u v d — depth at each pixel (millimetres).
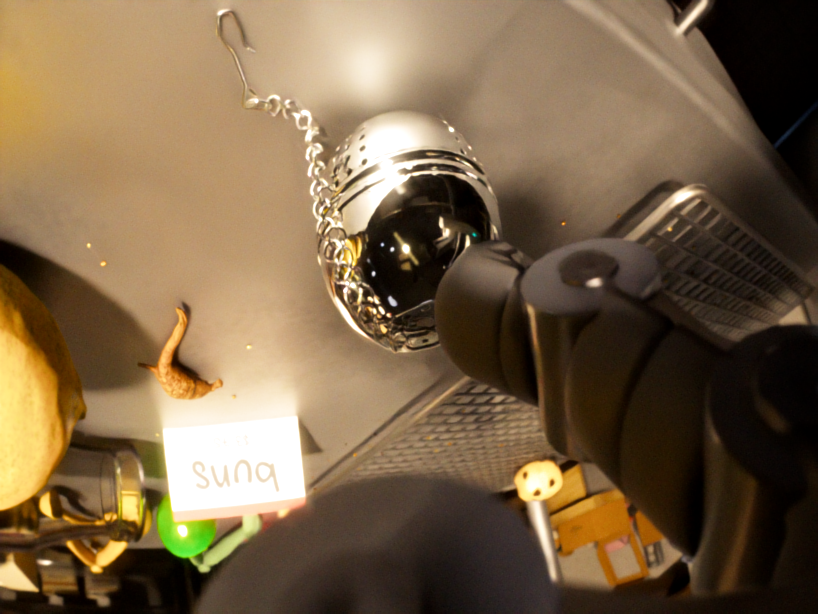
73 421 152
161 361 220
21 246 144
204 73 121
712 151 198
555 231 224
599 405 52
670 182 211
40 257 152
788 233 289
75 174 131
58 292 170
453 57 138
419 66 138
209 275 190
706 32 1322
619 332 52
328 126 149
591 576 2591
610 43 142
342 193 131
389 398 336
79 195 138
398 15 123
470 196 127
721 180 218
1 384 115
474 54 139
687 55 187
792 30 1317
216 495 304
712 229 257
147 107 123
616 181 203
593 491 1851
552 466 508
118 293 182
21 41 91
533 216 211
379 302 128
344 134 153
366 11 120
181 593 2058
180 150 139
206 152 143
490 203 133
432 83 144
